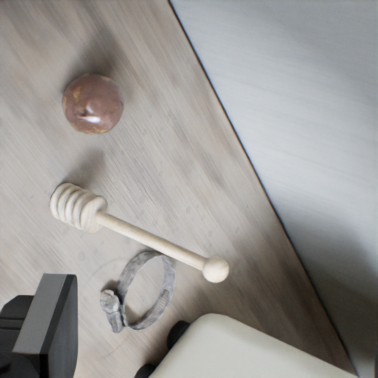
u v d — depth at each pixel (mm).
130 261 636
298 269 799
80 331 624
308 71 559
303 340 849
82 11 530
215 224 691
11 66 508
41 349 193
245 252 732
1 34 496
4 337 205
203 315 684
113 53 558
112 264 624
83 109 522
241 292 748
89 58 546
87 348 635
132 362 677
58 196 561
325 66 545
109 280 627
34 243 566
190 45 614
